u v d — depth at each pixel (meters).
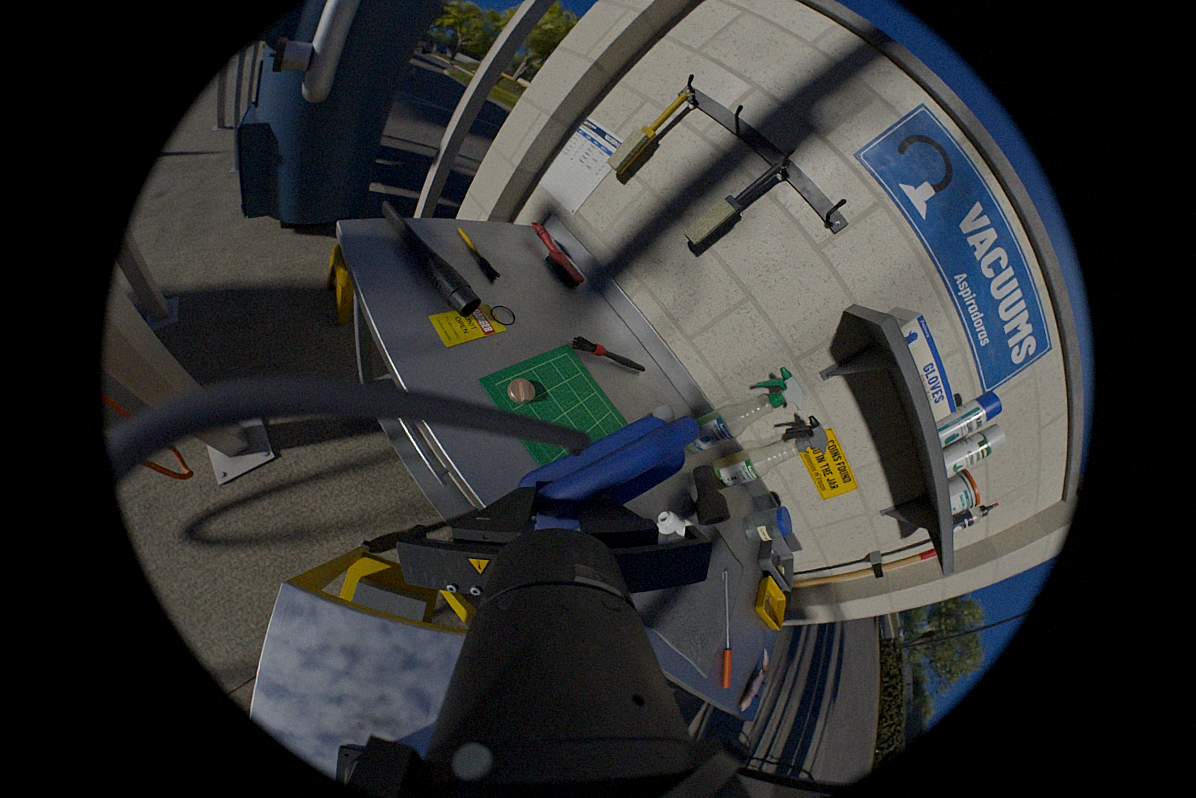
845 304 0.454
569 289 0.680
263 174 0.535
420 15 0.374
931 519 0.352
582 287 0.729
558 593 0.059
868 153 0.287
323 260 1.008
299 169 0.639
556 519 0.195
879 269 0.381
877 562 0.498
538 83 0.498
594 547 0.092
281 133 0.440
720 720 0.847
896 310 0.343
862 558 0.570
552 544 0.086
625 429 0.234
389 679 0.133
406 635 0.180
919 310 0.350
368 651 0.142
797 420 0.607
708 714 0.821
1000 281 0.192
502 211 0.807
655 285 0.696
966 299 0.265
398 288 0.363
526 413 0.406
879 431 0.480
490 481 0.319
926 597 0.351
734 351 0.646
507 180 0.694
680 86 0.422
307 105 0.417
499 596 0.059
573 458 0.218
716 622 0.388
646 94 0.470
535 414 0.416
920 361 0.288
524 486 0.204
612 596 0.064
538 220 0.808
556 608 0.052
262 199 0.625
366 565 0.518
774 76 0.304
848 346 0.479
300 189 0.724
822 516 0.631
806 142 0.355
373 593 0.436
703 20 0.284
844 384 0.510
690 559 0.107
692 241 0.546
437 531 0.869
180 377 0.207
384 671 0.136
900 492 0.466
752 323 0.596
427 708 0.130
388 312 0.334
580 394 0.502
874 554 0.530
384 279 0.351
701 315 0.660
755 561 0.579
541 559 0.076
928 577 0.365
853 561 0.593
